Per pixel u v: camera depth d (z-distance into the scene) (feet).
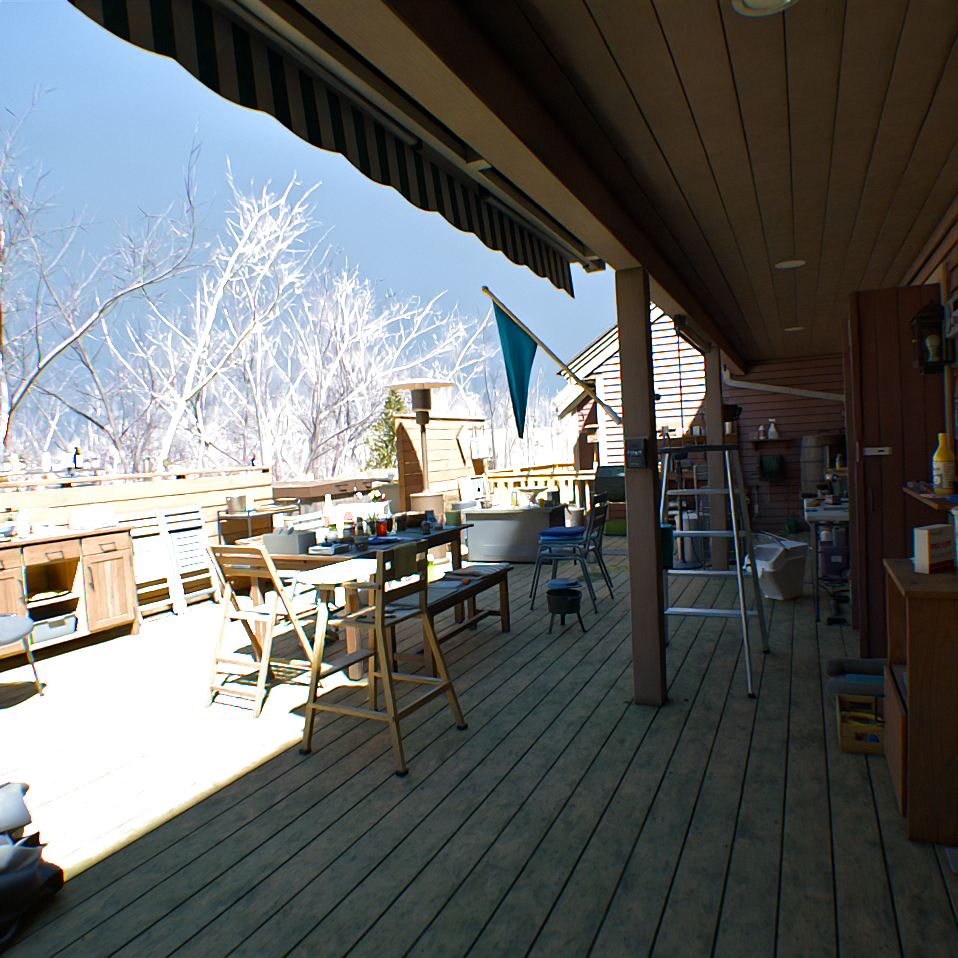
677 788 8.163
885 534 11.327
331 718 11.012
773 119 6.956
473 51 5.072
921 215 10.301
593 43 5.478
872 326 11.228
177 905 6.370
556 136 6.823
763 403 29.603
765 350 26.358
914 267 13.141
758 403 29.693
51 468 24.798
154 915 6.222
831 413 28.479
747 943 5.499
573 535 17.684
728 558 20.670
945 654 6.514
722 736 9.527
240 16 3.973
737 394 30.016
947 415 10.708
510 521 24.961
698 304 16.323
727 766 8.631
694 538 23.263
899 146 7.710
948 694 6.518
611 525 30.912
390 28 4.220
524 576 22.461
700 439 30.614
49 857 7.226
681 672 12.303
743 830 7.167
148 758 9.742
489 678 12.584
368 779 8.838
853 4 5.039
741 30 5.360
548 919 5.971
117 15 3.468
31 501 16.147
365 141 5.597
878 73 6.071
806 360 28.772
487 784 8.551
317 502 30.633
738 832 7.137
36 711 11.833
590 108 6.584
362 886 6.583
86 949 5.763
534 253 9.142
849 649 12.954
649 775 8.535
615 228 8.946
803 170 8.367
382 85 5.081
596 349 32.450
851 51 5.698
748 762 8.706
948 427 10.680
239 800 8.416
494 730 10.217
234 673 13.621
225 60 4.197
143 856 7.224
